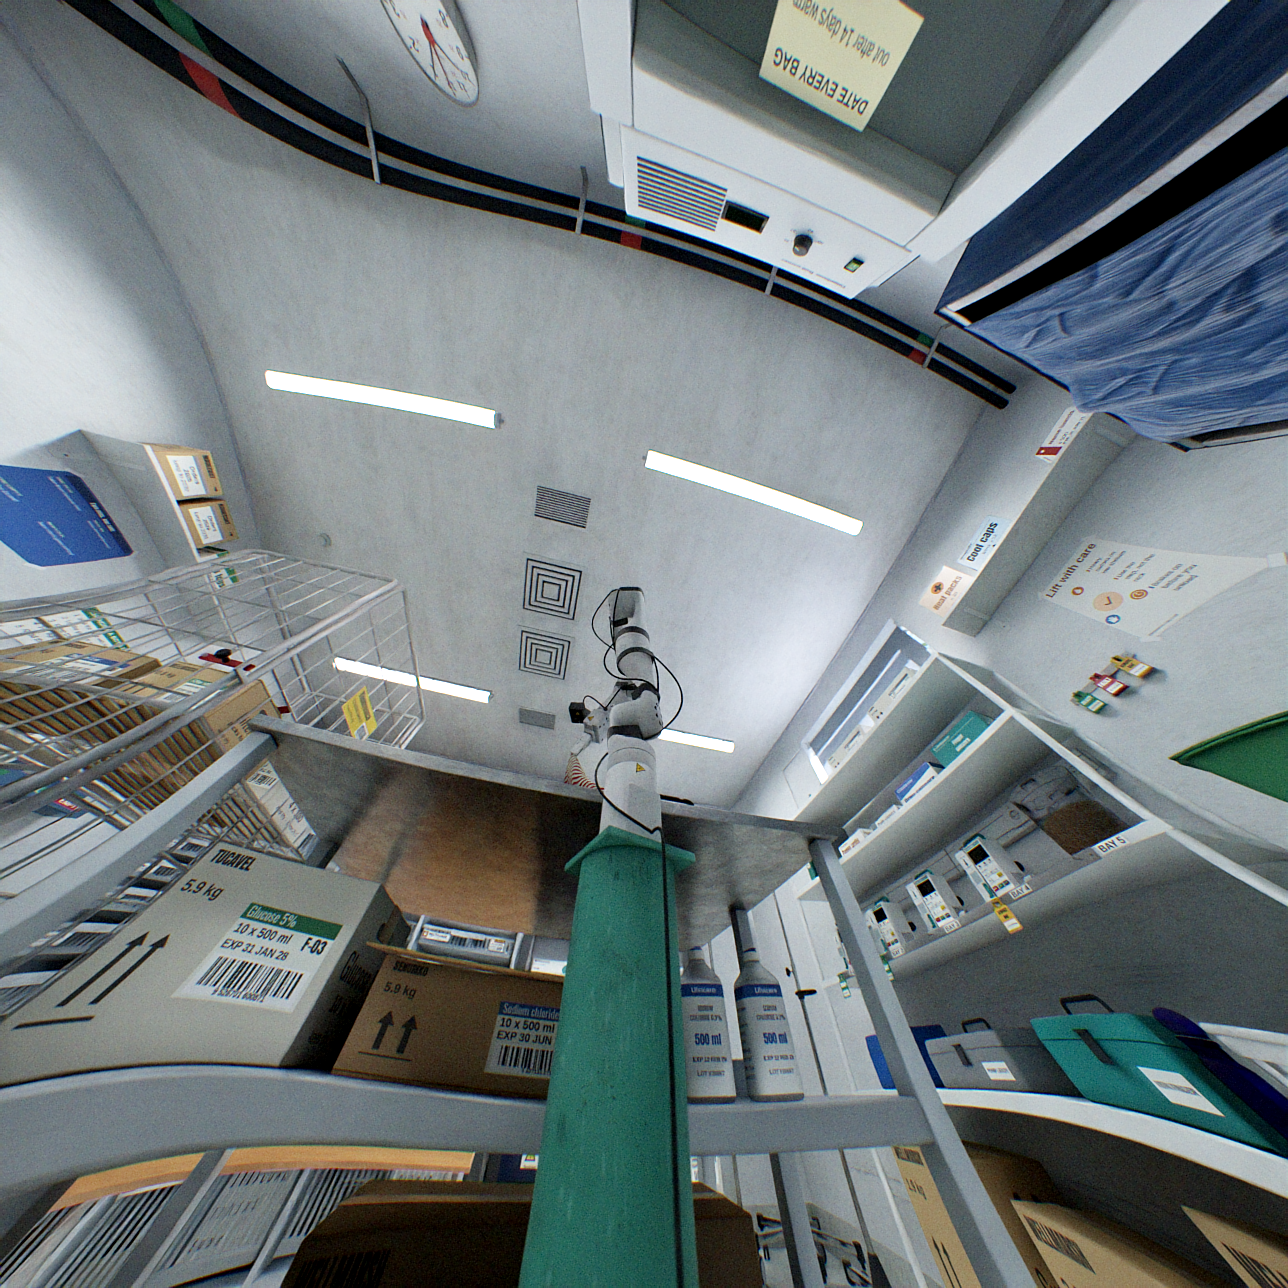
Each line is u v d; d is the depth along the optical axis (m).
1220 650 0.789
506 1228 0.444
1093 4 0.286
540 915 0.957
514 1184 0.588
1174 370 0.498
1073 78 0.261
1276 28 0.299
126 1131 0.229
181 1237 0.997
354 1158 0.842
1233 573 0.794
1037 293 0.446
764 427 1.761
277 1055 0.297
